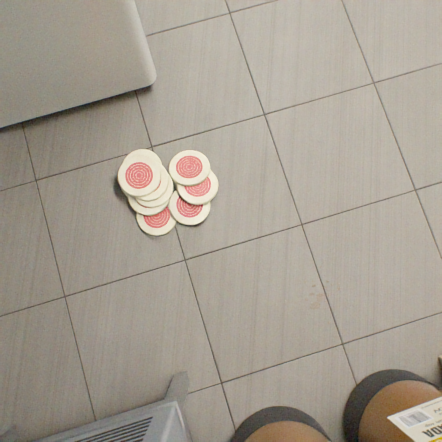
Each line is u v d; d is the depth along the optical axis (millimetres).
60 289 871
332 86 943
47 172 908
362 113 934
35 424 830
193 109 933
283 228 893
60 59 709
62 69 739
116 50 732
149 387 842
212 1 973
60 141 919
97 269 877
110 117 929
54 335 856
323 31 964
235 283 875
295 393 842
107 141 920
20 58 675
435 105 938
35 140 919
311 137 924
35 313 863
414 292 874
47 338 855
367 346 857
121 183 847
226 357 852
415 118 933
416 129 929
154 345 855
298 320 864
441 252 887
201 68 948
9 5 559
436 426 569
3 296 868
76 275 875
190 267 879
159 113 931
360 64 952
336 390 843
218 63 950
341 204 902
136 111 931
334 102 937
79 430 646
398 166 916
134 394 840
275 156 917
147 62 809
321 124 929
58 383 842
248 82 943
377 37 962
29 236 887
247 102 936
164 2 972
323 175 911
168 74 945
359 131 927
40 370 846
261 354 853
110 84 839
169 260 881
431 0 977
